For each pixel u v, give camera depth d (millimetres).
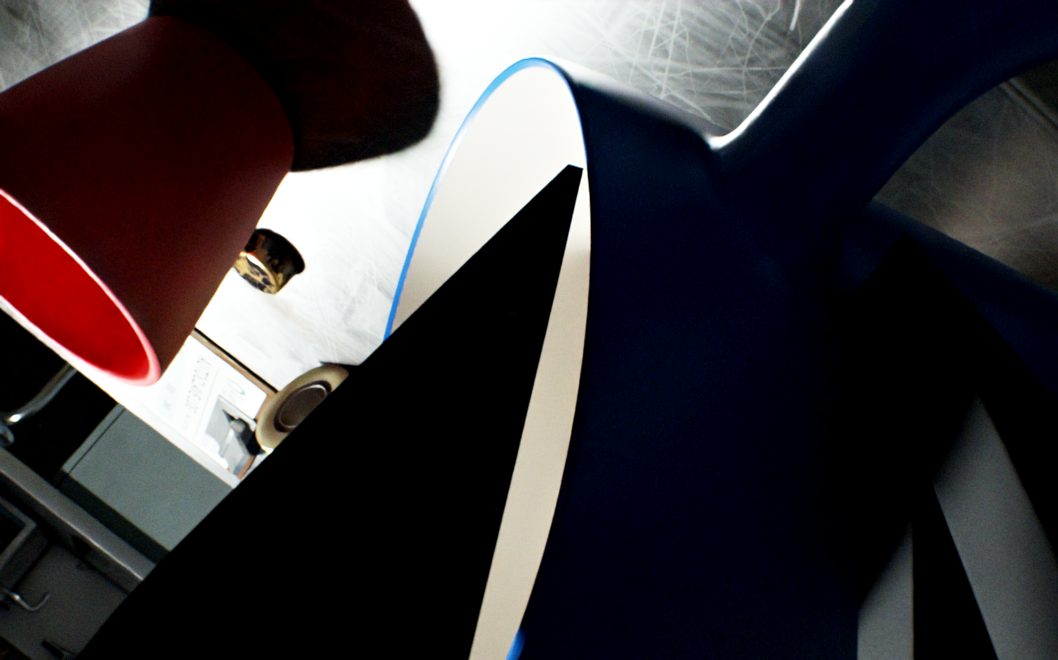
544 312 68
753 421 82
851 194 81
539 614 76
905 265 84
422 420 58
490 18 242
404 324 64
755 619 85
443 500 54
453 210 149
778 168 83
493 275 70
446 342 64
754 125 88
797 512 84
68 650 2193
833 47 79
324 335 445
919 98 73
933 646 75
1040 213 198
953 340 75
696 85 224
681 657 83
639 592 78
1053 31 68
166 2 309
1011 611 63
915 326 81
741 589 83
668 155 90
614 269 79
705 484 79
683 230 84
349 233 362
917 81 72
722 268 84
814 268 87
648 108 96
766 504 82
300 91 309
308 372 468
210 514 50
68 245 248
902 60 72
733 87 219
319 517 52
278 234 393
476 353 64
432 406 59
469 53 256
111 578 2190
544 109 126
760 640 86
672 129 95
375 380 60
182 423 689
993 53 69
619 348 77
